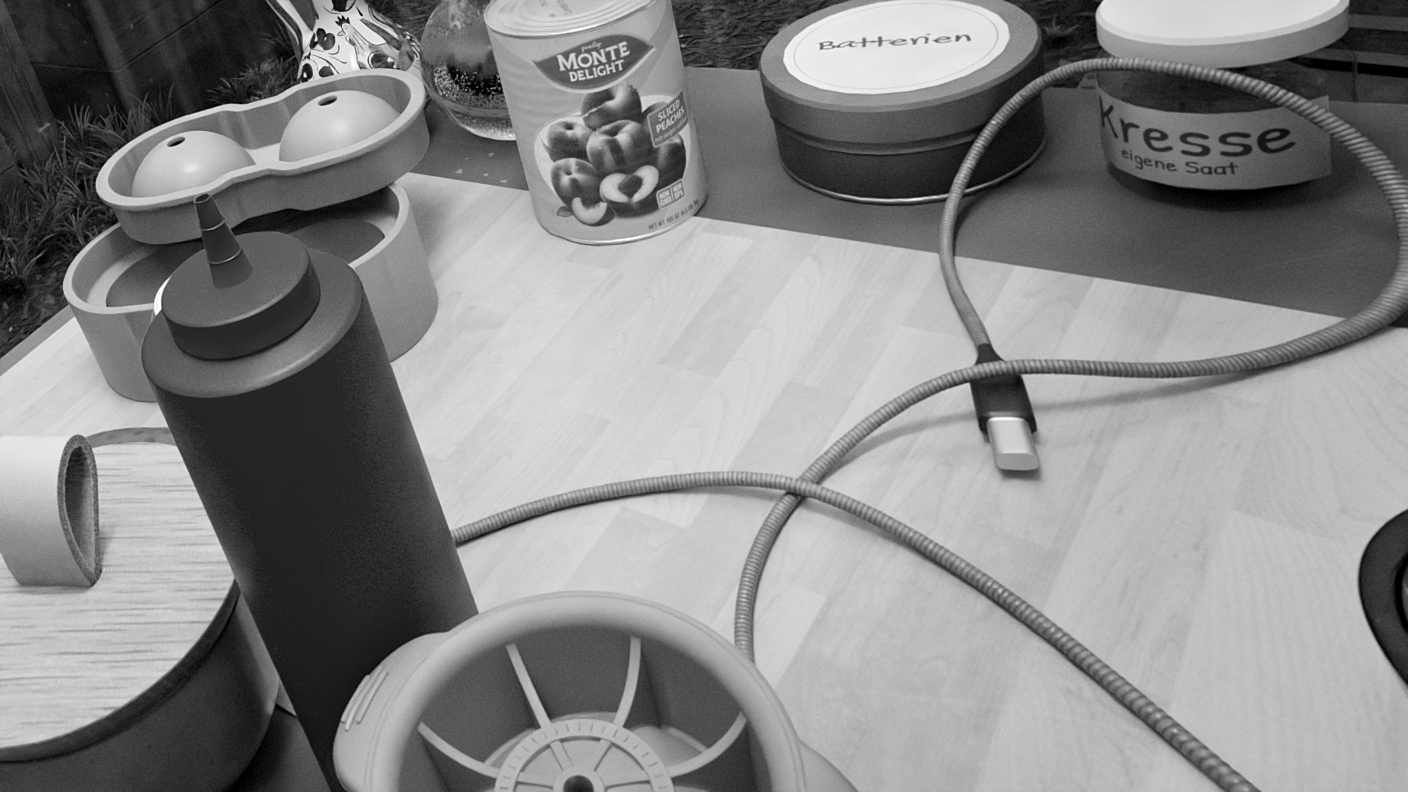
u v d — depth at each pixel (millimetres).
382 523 285
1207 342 390
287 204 553
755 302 472
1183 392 376
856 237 488
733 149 572
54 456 349
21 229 2504
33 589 359
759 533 373
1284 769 294
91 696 316
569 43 501
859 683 327
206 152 574
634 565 384
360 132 550
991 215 472
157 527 365
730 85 623
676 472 411
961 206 483
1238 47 412
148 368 285
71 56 2791
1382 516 336
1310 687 306
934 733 311
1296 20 410
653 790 245
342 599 288
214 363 275
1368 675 307
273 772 364
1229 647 314
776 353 445
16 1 2841
